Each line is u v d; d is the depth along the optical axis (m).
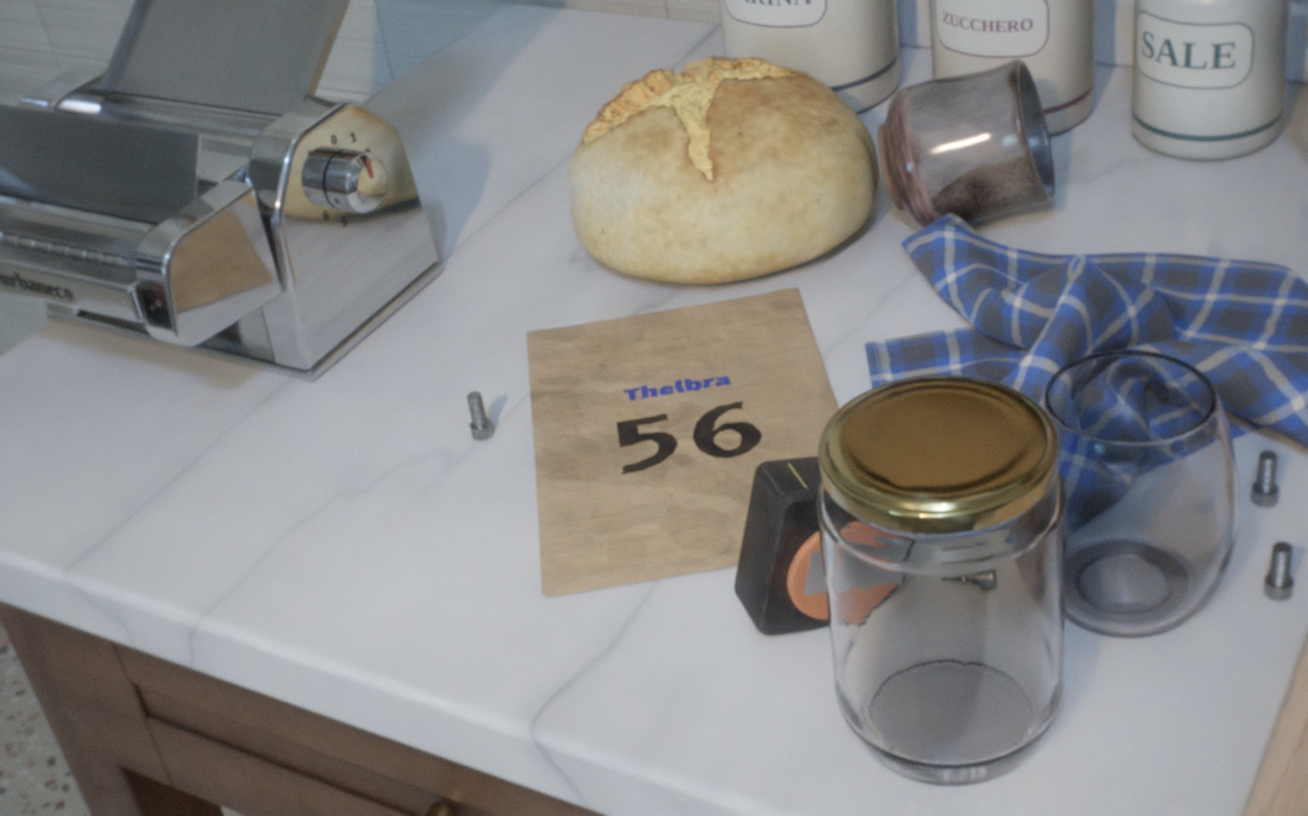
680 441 0.866
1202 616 0.716
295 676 0.781
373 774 0.850
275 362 0.967
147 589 0.824
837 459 0.604
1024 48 1.045
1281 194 0.992
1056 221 1.000
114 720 0.954
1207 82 1.001
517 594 0.785
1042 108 1.002
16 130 0.955
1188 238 0.966
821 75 1.124
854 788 0.663
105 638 0.904
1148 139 1.047
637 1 1.361
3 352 2.143
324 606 0.796
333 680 0.766
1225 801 0.635
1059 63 1.056
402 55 1.520
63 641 0.931
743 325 0.949
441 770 0.807
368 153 0.936
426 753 0.805
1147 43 1.016
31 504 0.896
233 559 0.835
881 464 0.598
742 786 0.672
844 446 0.609
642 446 0.866
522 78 1.275
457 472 0.871
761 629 0.725
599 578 0.784
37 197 0.952
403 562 0.816
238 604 0.806
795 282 0.982
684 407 0.890
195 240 0.866
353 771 0.858
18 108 0.952
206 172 0.918
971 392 0.627
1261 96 1.010
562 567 0.794
